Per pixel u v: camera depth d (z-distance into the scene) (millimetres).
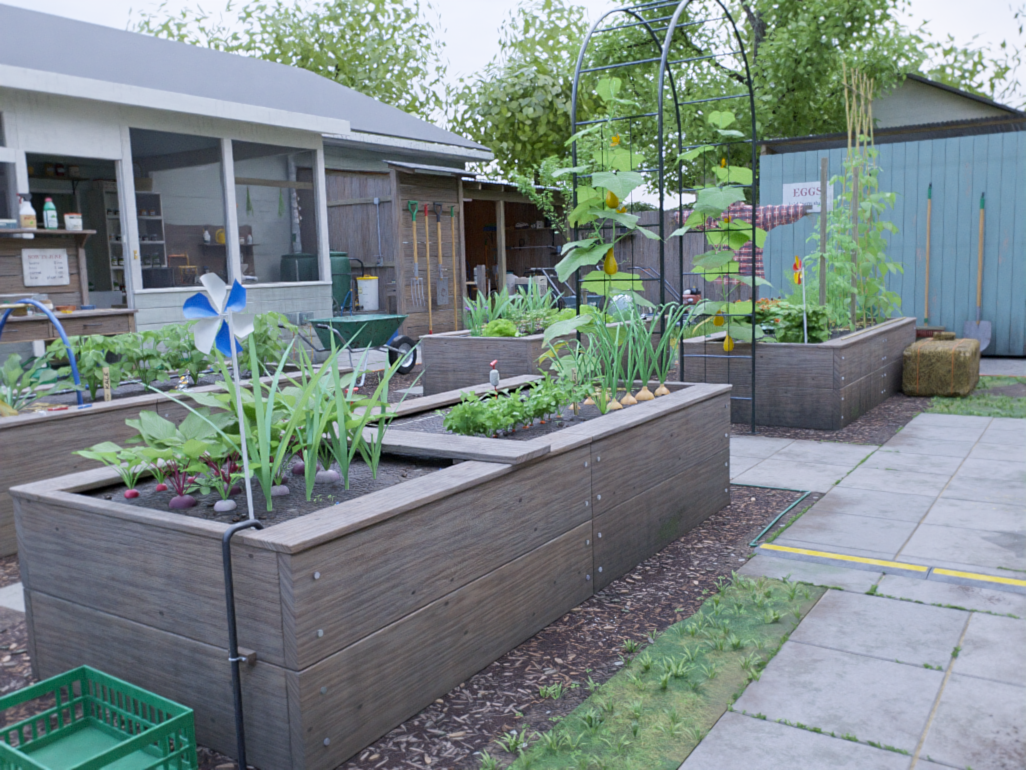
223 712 1913
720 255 5175
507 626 2387
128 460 2340
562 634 2508
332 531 1817
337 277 12568
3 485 3349
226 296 8876
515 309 7207
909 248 8790
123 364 4274
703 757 1864
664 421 3177
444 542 2140
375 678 1956
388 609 1982
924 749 1867
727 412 3702
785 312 5561
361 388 7847
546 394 3151
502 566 2357
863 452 4677
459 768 1855
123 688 1957
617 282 4379
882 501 3743
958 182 8490
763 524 3480
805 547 3185
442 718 2057
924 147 8605
